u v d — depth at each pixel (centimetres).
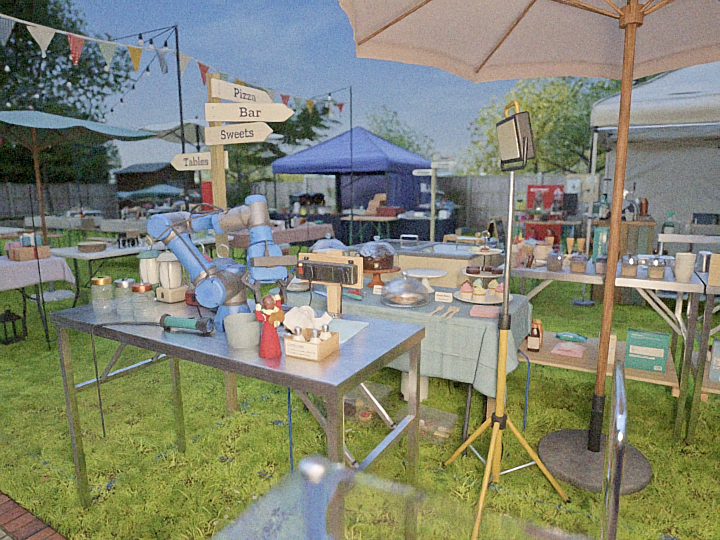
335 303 181.6
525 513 182.9
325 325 129.1
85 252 424.2
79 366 339.5
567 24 259.3
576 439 228.8
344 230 991.9
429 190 1121.6
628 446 224.0
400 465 217.8
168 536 173.7
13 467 216.1
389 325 155.3
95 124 534.8
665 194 714.7
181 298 189.1
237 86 249.3
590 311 488.1
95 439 241.8
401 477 205.2
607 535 94.2
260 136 224.9
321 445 238.0
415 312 214.0
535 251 285.3
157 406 277.6
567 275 247.4
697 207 695.9
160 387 304.2
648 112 449.5
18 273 359.6
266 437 241.6
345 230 990.7
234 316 141.3
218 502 193.5
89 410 272.7
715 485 199.7
